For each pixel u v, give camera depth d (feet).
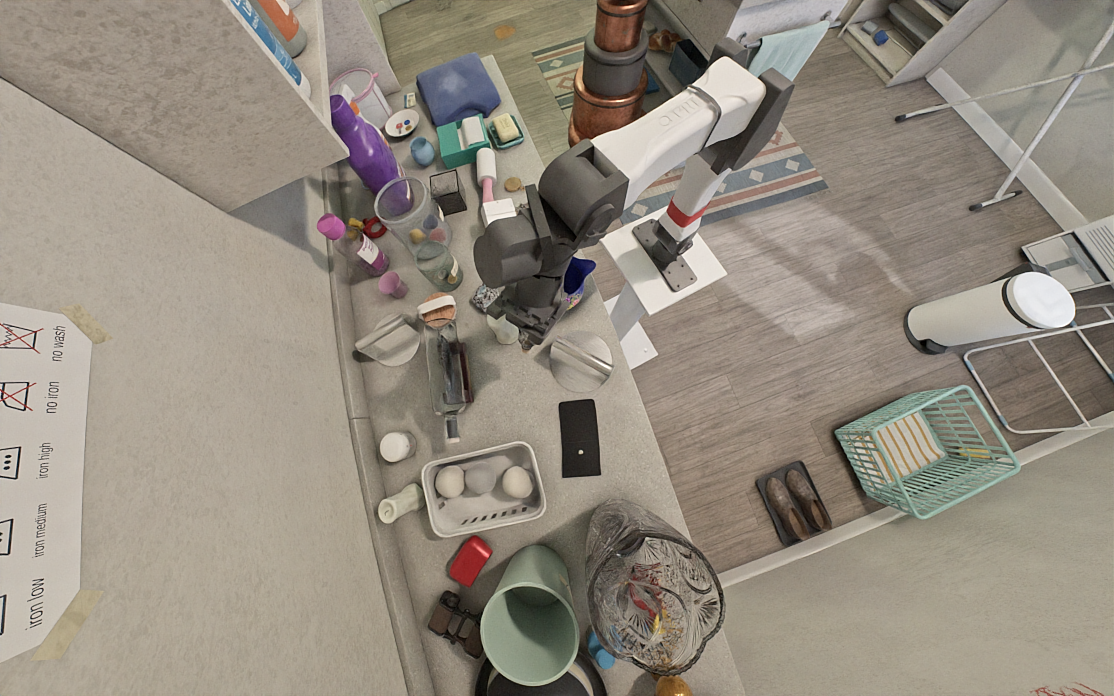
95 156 0.989
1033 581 2.348
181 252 1.236
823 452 4.376
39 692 0.571
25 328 0.725
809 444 4.431
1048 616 2.067
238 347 1.401
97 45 0.806
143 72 0.904
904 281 4.805
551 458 2.054
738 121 0.902
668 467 4.631
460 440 2.149
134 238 1.060
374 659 1.517
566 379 2.157
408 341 2.358
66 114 0.918
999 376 4.258
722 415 4.706
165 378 1.046
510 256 0.939
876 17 5.928
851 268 4.975
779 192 5.456
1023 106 4.644
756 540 4.221
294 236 2.072
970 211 4.937
